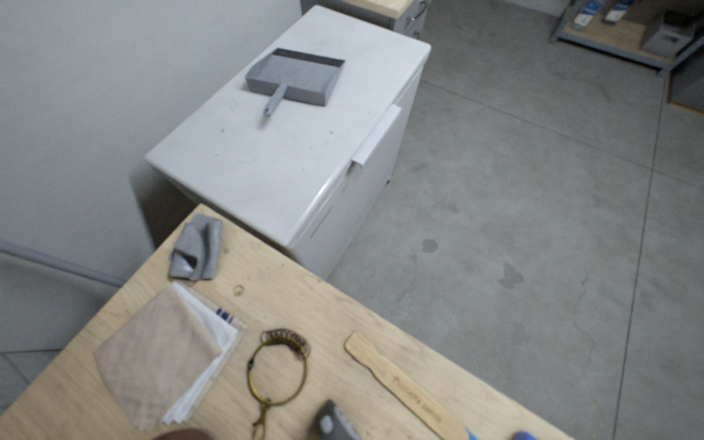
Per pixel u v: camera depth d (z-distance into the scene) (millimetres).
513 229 1498
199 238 511
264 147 698
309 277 502
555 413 1137
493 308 1320
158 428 407
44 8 498
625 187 1607
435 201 1578
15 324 715
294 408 416
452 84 1999
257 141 706
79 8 537
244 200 631
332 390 425
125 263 926
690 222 1506
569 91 1956
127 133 729
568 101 1914
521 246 1455
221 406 418
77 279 804
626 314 1303
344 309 477
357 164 794
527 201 1572
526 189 1607
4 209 584
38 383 433
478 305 1327
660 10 2023
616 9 2033
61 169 639
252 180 654
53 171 627
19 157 565
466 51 2161
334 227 931
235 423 408
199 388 423
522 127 1814
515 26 2297
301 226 615
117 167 749
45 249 691
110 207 786
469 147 1746
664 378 1188
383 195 1599
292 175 660
